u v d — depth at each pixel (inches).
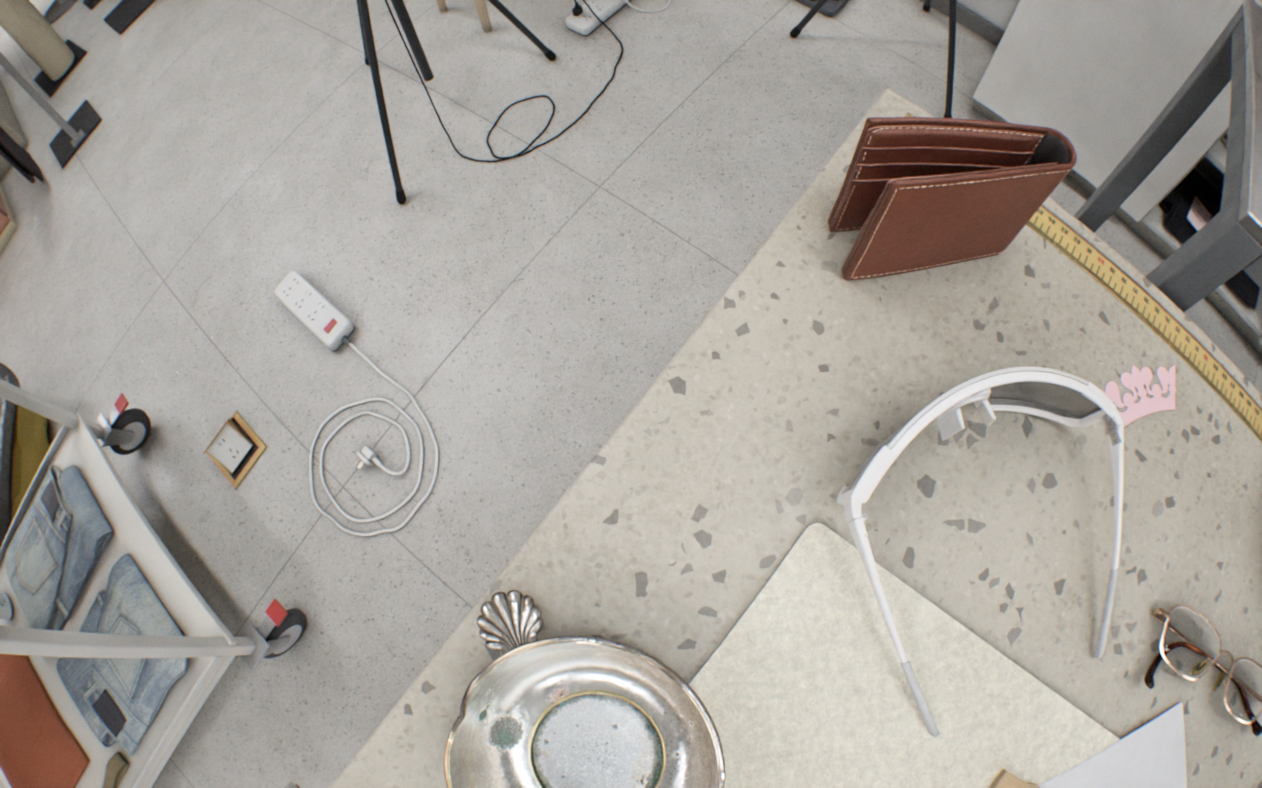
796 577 11.57
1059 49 41.94
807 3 61.07
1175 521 11.45
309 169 57.76
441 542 47.09
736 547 11.90
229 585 46.28
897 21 61.02
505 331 51.73
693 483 12.27
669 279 52.50
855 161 11.45
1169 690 10.32
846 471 12.22
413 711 11.14
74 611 36.54
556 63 59.95
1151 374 12.46
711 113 57.33
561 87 58.93
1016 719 10.45
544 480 48.22
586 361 50.76
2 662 34.43
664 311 51.72
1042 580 11.36
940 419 11.70
